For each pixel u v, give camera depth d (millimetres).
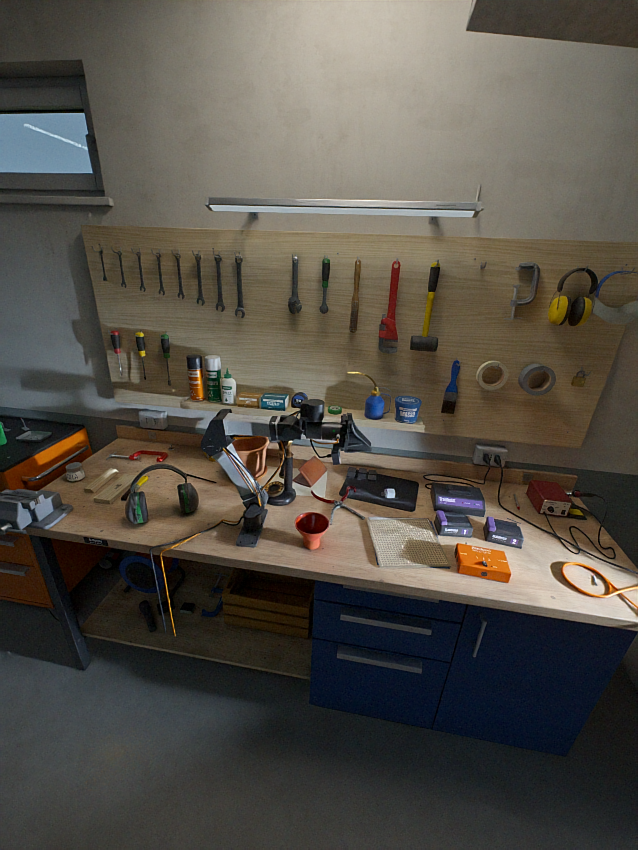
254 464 1547
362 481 1620
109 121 1362
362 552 1228
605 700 1680
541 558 1234
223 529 1306
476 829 1279
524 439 1554
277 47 1200
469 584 1122
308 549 1231
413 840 1249
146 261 1512
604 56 1087
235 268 1466
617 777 1426
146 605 1767
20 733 1482
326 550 1230
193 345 1627
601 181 1202
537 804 1345
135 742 1469
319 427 1115
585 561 1229
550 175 1217
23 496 1232
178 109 1312
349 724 1554
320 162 1307
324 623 1322
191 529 1299
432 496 1493
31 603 1838
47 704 1580
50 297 1683
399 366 1516
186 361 1663
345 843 1236
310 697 1511
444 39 1128
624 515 1652
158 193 1433
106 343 1692
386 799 1342
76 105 1441
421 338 1410
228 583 1700
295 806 1315
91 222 1519
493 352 1435
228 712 1578
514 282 1328
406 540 1280
